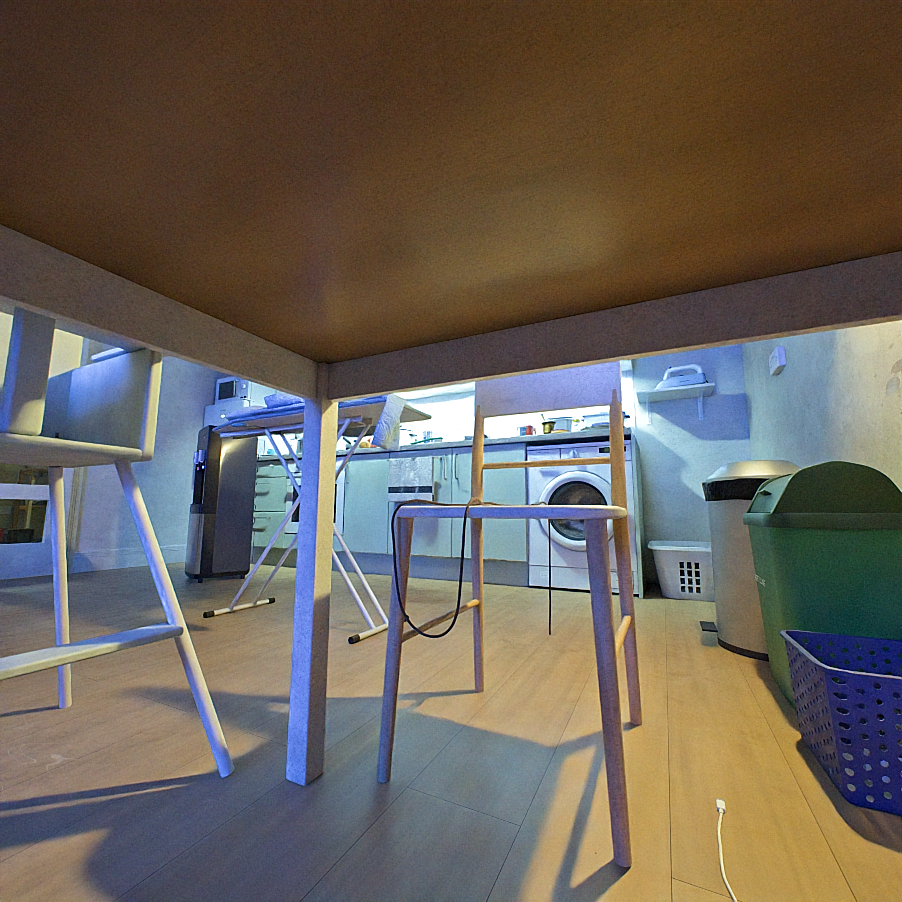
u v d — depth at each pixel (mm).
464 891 495
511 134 308
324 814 620
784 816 619
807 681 756
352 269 480
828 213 388
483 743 812
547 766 739
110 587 2459
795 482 949
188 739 822
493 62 259
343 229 412
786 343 1741
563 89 275
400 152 324
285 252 449
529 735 842
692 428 2700
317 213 390
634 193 364
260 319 606
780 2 228
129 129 305
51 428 857
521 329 622
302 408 1669
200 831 586
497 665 1227
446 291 527
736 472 1378
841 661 838
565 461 993
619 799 540
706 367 2706
